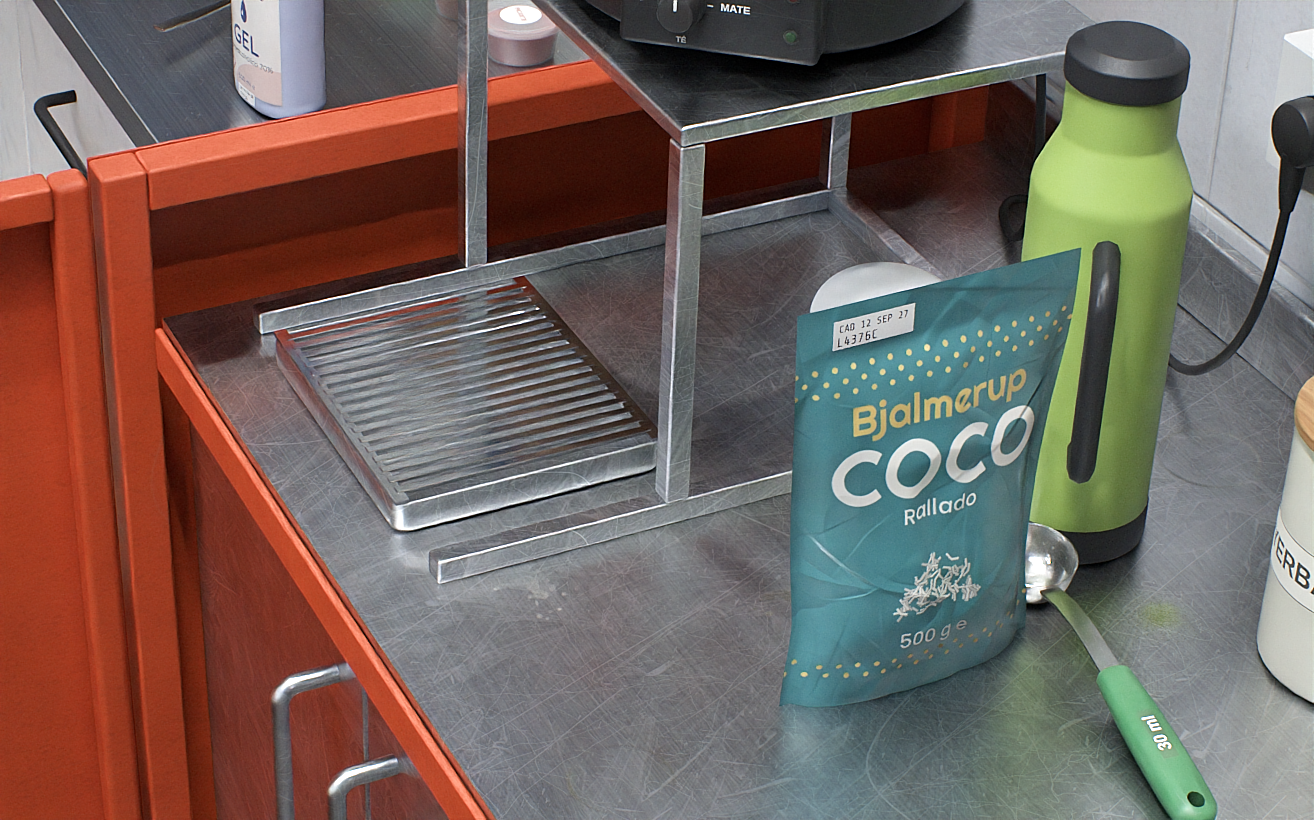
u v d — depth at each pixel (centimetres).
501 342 179.9
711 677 157.3
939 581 153.0
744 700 155.8
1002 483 153.0
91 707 204.0
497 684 156.2
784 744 152.8
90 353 186.3
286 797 174.0
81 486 191.4
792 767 151.3
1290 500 154.0
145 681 201.5
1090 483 163.6
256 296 193.1
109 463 191.5
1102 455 162.6
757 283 191.7
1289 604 155.6
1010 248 196.6
